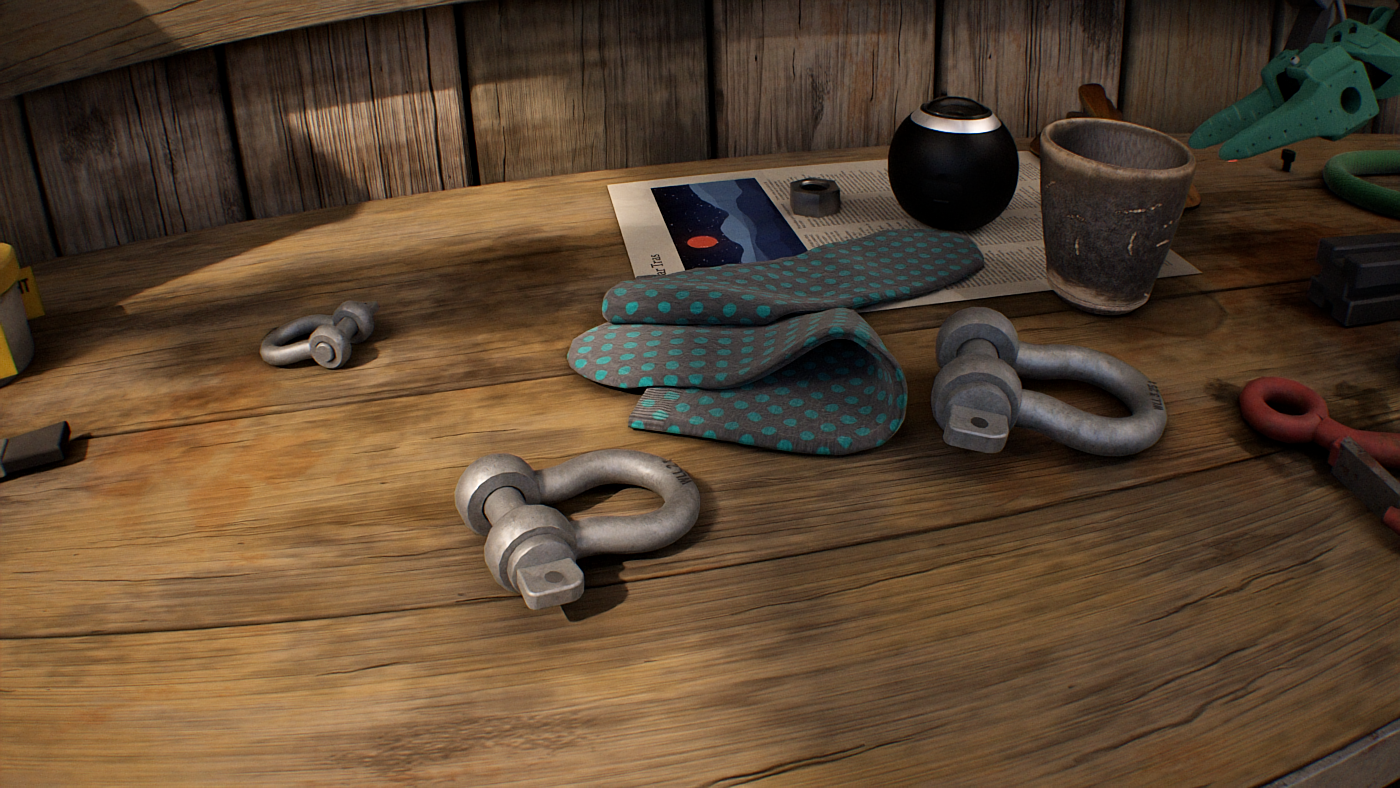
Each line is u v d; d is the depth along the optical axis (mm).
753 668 299
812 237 595
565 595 308
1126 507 359
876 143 784
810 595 328
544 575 311
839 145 779
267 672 294
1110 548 338
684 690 292
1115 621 306
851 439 399
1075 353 426
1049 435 387
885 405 410
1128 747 259
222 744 265
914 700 284
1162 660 288
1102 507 360
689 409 422
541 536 317
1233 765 247
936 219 582
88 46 574
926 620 314
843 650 304
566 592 308
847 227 608
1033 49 768
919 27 742
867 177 690
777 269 539
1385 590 300
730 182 687
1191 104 823
